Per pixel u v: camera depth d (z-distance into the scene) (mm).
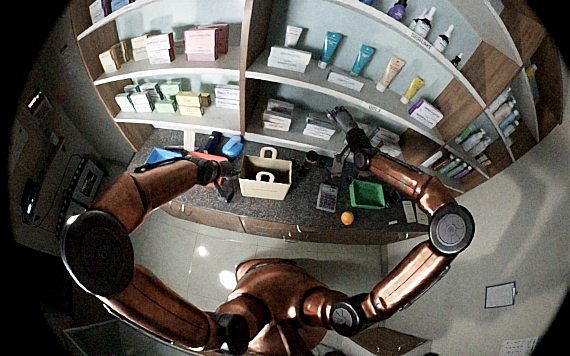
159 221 1241
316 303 382
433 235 219
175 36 339
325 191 845
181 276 1081
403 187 319
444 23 219
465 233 168
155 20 244
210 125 528
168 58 301
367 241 1331
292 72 384
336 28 363
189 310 167
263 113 530
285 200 788
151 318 97
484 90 256
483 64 223
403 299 226
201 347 148
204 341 153
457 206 194
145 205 163
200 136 837
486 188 642
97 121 636
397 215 911
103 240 77
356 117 698
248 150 870
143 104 443
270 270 492
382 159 373
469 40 215
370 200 906
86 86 328
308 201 814
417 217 946
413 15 248
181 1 220
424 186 269
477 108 304
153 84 443
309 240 1358
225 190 684
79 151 729
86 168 782
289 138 582
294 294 434
